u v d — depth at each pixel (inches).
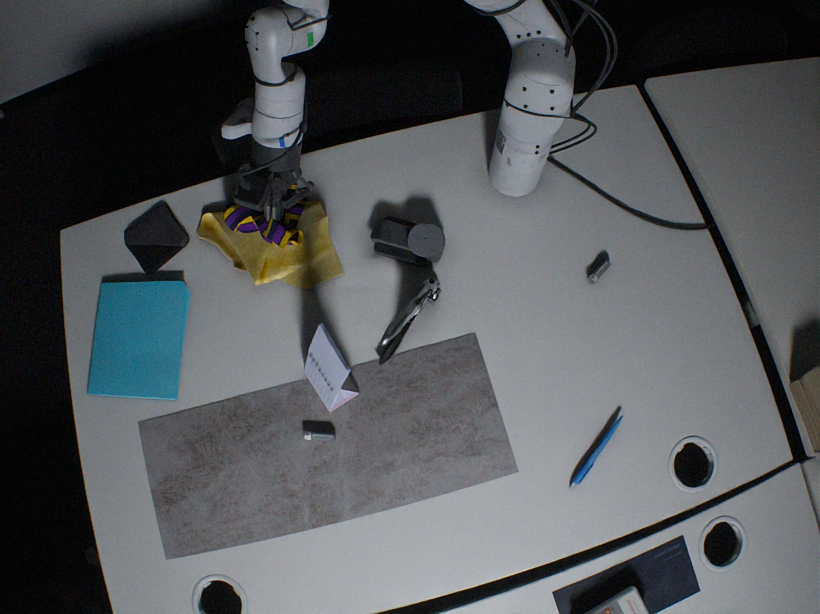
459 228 40.37
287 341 38.06
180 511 34.70
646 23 82.41
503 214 40.68
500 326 38.29
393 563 33.91
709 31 43.32
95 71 79.10
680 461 39.95
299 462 35.71
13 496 61.37
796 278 38.18
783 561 32.88
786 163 41.15
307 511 34.81
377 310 38.65
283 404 36.79
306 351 37.86
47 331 67.83
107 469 35.45
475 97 77.39
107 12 69.77
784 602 32.01
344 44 80.47
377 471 35.55
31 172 75.14
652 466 35.46
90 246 40.25
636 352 37.71
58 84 78.30
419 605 58.66
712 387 36.93
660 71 44.96
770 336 37.18
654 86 43.07
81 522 60.77
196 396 36.97
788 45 79.62
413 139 42.54
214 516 34.64
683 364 37.43
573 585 33.03
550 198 41.07
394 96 42.28
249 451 35.90
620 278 39.26
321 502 34.98
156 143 75.84
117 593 32.96
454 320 38.43
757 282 38.08
